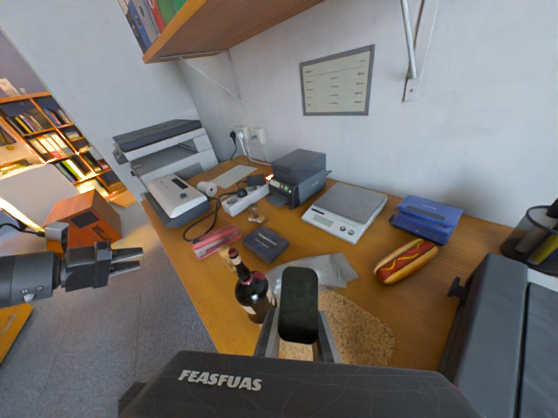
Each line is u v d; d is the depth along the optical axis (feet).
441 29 1.122
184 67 3.691
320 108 1.970
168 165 2.996
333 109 1.870
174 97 3.959
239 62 2.507
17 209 6.349
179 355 0.214
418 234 1.366
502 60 1.024
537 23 0.900
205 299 1.293
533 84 0.993
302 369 0.194
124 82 3.370
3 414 3.212
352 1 1.350
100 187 9.583
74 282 1.179
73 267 1.121
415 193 1.723
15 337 4.204
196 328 3.788
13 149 8.768
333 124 1.968
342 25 1.467
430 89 1.291
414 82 1.321
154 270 5.308
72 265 1.114
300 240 1.577
